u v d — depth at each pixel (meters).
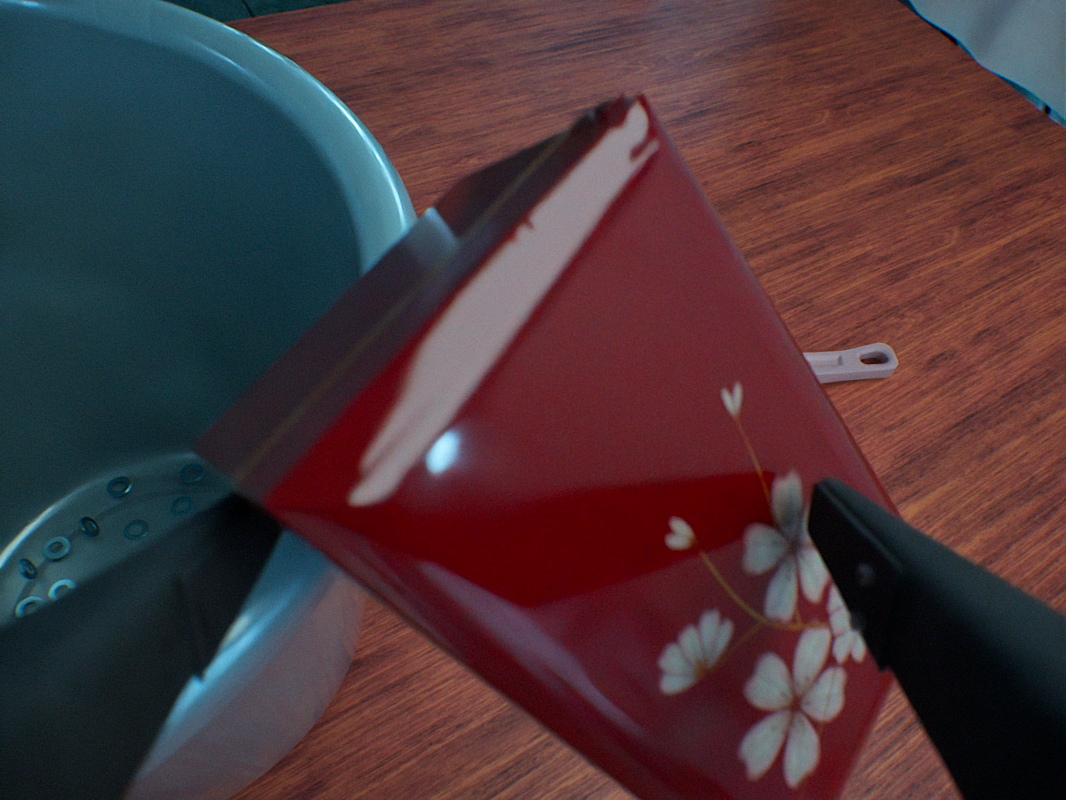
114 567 0.087
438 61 0.700
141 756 0.080
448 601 0.088
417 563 0.085
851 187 0.687
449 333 0.087
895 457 0.523
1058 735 0.064
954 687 0.080
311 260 0.277
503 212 0.101
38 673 0.068
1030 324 0.620
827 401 0.132
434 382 0.085
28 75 0.261
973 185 0.717
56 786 0.066
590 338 0.097
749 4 0.847
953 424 0.548
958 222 0.682
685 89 0.734
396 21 0.727
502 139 0.651
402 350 0.085
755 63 0.780
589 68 0.730
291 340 0.338
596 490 0.099
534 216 0.094
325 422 0.082
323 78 0.662
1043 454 0.545
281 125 0.240
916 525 0.495
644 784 0.110
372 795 0.363
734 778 0.120
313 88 0.234
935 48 0.854
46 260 0.322
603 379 0.099
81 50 0.254
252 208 0.286
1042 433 0.556
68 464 0.411
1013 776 0.069
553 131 0.668
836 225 0.654
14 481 0.391
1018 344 0.605
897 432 0.536
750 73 0.768
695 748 0.114
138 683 0.079
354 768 0.369
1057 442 0.553
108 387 0.389
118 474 0.430
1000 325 0.614
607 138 0.101
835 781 0.137
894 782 0.402
